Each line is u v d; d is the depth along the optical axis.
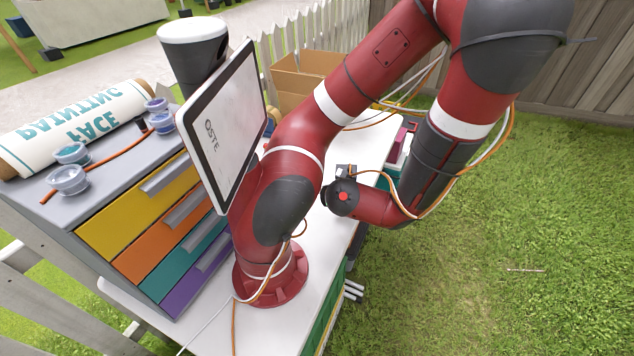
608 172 1.933
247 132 0.438
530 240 1.562
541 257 1.467
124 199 0.437
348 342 1.227
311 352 0.966
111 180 0.435
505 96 0.321
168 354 1.192
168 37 0.294
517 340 1.201
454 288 1.382
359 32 2.387
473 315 1.285
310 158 0.502
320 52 1.258
